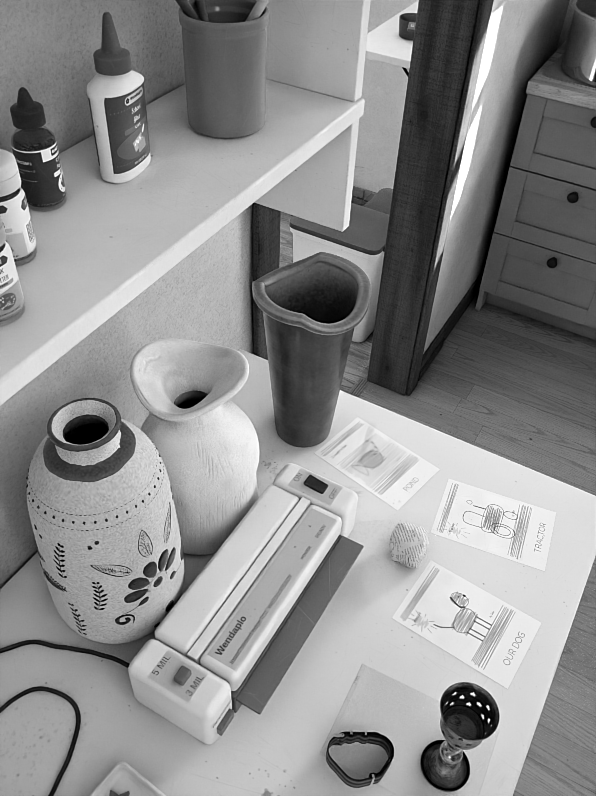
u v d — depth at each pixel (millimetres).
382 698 834
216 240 1068
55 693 823
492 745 802
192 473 858
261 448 1093
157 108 815
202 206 673
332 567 906
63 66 706
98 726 803
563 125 2270
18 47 654
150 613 813
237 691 794
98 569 735
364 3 774
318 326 902
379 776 754
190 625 805
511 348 2679
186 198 682
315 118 810
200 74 726
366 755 790
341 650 873
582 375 2588
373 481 1055
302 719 815
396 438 1116
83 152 738
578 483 2243
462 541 988
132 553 737
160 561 776
